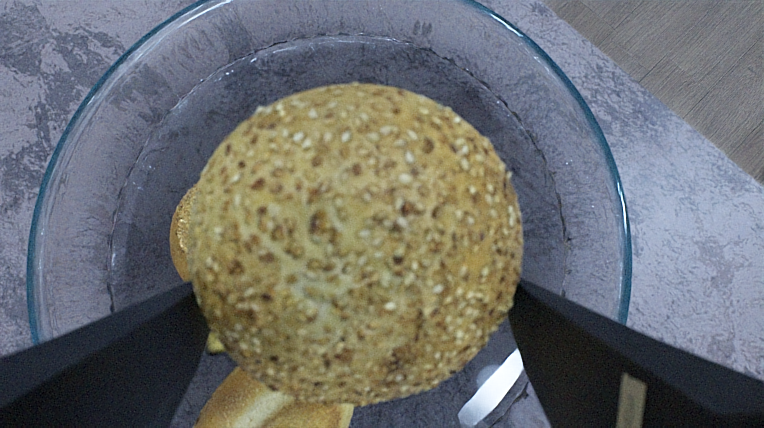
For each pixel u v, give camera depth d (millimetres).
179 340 86
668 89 1175
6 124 255
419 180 71
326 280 69
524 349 97
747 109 1158
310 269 69
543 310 89
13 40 265
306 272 68
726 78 1177
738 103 1162
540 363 91
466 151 76
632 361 65
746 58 1187
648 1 1228
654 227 233
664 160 240
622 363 67
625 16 1221
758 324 222
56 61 262
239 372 169
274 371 80
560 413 84
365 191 67
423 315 76
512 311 105
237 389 161
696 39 1202
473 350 88
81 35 265
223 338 84
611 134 244
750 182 237
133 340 72
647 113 246
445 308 77
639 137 243
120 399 70
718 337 221
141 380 75
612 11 1225
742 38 1199
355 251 68
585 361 76
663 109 246
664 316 224
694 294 226
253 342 77
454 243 73
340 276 69
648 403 62
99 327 72
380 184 68
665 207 235
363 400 88
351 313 72
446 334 80
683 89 1174
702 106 1163
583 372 77
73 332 70
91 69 260
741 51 1192
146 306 82
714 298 225
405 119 74
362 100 75
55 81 259
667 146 242
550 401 87
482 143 84
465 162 75
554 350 85
